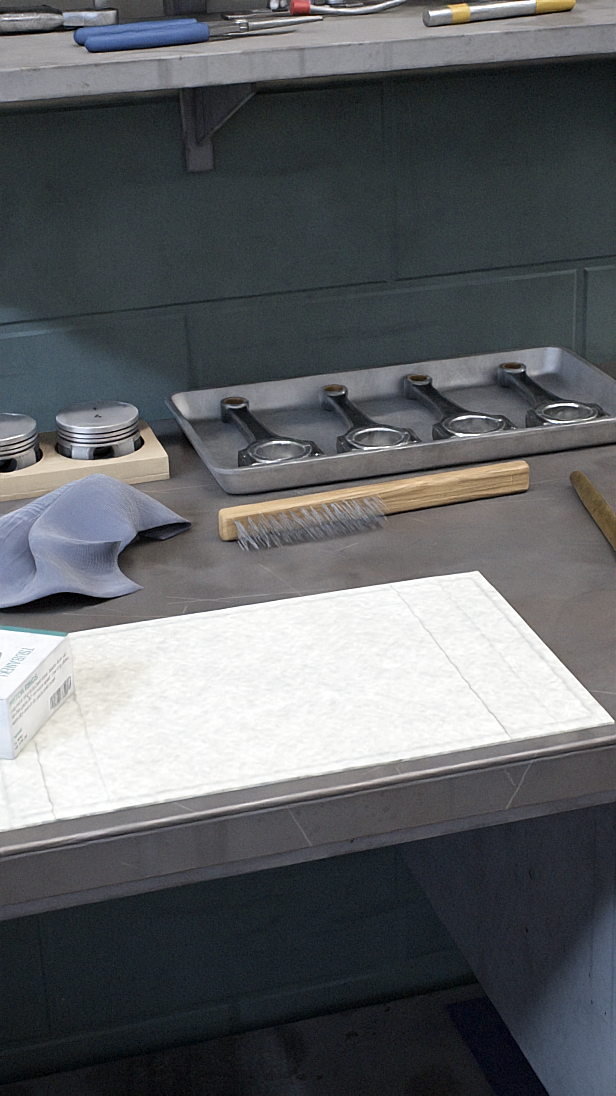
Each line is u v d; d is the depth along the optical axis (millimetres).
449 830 1181
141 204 1646
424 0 1611
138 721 1168
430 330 1776
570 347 1827
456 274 1763
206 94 1564
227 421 1682
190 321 1704
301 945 2015
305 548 1422
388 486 1467
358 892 2010
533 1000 1533
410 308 1761
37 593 1320
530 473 1554
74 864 1058
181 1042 2018
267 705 1182
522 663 1224
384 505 1450
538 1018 1527
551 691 1186
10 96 1332
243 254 1692
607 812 1316
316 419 1693
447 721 1155
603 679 1204
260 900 1976
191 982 1992
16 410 1686
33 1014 1948
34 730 1152
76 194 1626
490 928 1618
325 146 1675
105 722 1168
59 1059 1980
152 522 1431
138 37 1383
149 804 1077
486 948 1637
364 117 1675
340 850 1162
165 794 1084
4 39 1469
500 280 1778
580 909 1396
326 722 1158
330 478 1540
